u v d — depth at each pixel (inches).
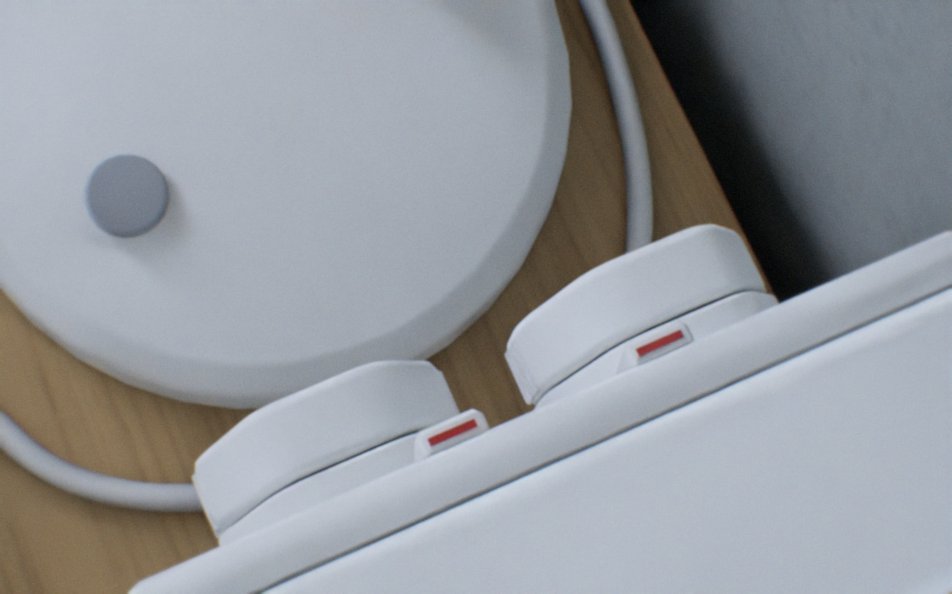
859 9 14.35
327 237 15.07
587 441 10.69
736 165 18.28
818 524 10.45
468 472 10.54
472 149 15.41
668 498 10.41
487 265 15.21
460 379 15.65
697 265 12.27
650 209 16.02
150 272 14.86
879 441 10.62
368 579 10.13
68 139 15.09
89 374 15.37
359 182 15.21
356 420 11.77
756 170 17.81
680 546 10.34
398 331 14.96
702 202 16.30
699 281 12.24
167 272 14.87
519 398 15.66
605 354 12.20
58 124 15.12
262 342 14.81
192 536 15.08
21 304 14.92
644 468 10.44
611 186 16.26
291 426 11.72
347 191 15.18
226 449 12.02
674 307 12.18
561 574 10.23
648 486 10.42
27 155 15.03
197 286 14.87
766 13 16.10
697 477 10.46
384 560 10.17
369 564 10.16
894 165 14.84
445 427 10.70
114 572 14.95
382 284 15.03
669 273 12.23
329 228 15.09
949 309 10.88
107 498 14.90
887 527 10.48
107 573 14.94
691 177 16.35
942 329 10.84
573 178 16.24
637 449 10.47
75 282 14.80
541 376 12.78
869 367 10.73
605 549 10.30
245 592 10.27
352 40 15.53
